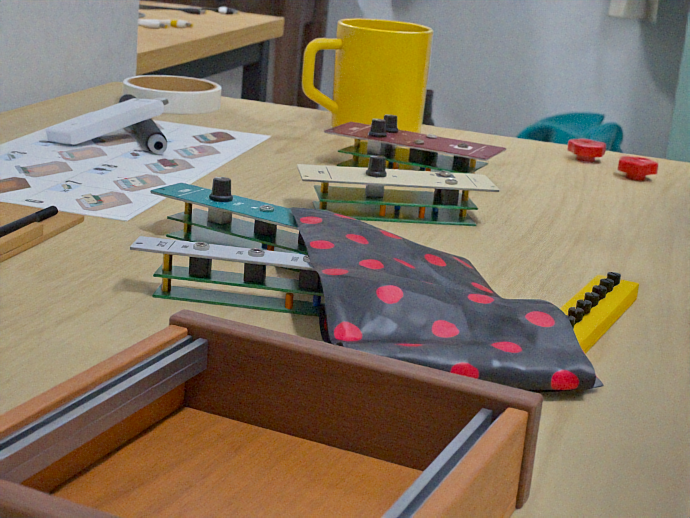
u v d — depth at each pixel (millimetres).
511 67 3111
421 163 944
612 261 782
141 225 767
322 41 1056
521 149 1092
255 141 1025
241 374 492
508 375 550
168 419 492
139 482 441
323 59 3243
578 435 526
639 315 685
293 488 447
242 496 438
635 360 618
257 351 486
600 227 859
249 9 2996
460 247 782
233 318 625
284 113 1155
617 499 473
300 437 487
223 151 979
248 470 457
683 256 807
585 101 3080
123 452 462
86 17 1198
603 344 636
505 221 852
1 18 1058
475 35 3116
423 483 393
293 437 487
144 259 703
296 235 730
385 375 466
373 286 595
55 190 825
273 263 631
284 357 482
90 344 576
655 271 769
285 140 1042
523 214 875
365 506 438
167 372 469
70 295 636
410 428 467
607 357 618
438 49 3151
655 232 859
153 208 806
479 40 3116
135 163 916
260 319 627
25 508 345
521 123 3139
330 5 3202
